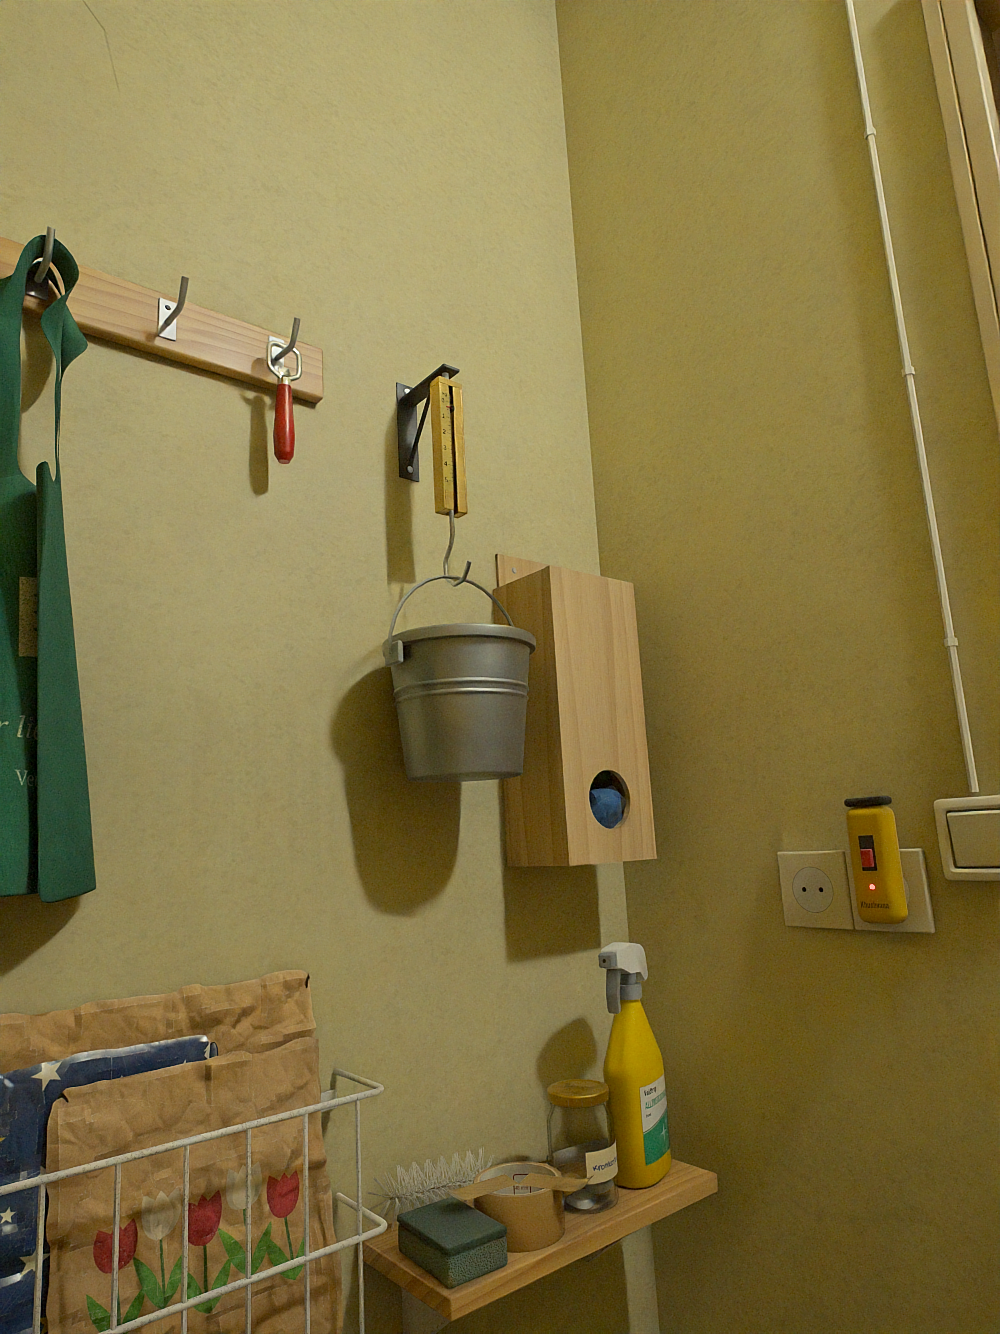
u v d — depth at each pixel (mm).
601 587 1079
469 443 1136
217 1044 783
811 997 941
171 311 876
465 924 993
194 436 889
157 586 836
